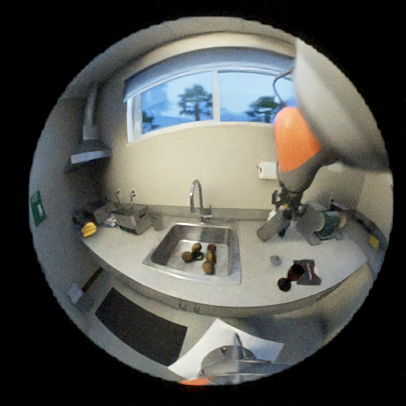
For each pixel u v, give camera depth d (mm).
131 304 662
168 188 808
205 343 201
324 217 409
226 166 670
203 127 585
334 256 314
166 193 830
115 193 954
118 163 786
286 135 142
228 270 564
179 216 883
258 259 454
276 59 228
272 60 241
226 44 216
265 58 251
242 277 377
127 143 672
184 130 607
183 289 334
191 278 381
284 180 230
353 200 508
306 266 333
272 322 521
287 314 541
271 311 432
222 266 599
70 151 492
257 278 361
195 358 122
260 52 222
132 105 588
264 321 557
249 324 566
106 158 783
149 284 334
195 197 802
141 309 648
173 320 621
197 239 808
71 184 601
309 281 265
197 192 782
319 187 586
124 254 464
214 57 309
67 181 534
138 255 476
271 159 597
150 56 291
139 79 397
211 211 809
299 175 181
